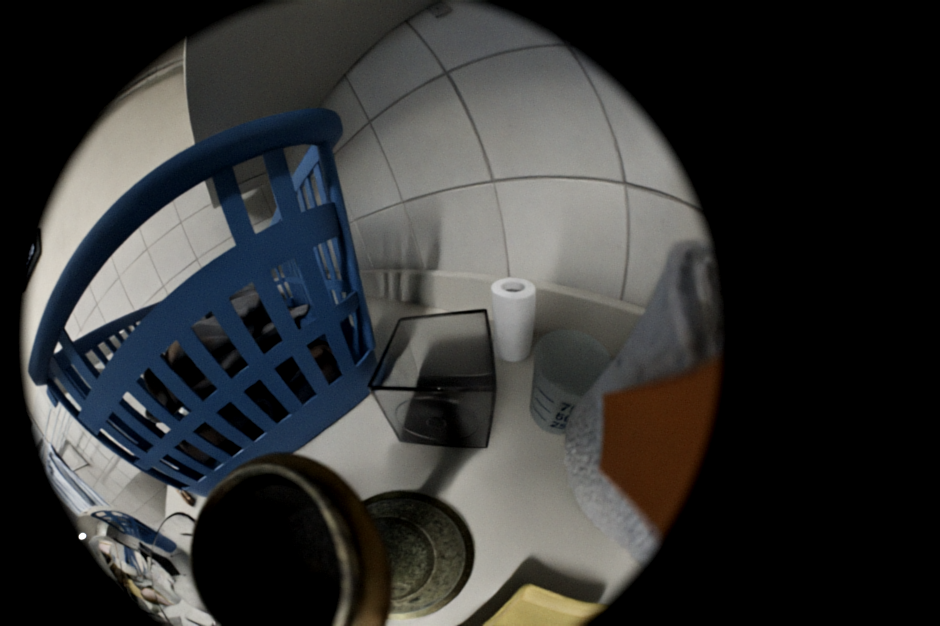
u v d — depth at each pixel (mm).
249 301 205
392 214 311
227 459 139
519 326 157
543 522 64
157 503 413
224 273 100
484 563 62
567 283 158
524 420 132
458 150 160
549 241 151
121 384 65
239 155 70
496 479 107
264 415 151
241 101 110
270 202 565
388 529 84
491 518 86
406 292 359
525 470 101
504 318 162
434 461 140
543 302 170
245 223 96
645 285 68
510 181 145
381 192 294
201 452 151
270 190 548
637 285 78
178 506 136
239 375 128
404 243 336
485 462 121
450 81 90
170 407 117
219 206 464
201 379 141
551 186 112
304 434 185
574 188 93
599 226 92
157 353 83
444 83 96
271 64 64
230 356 153
